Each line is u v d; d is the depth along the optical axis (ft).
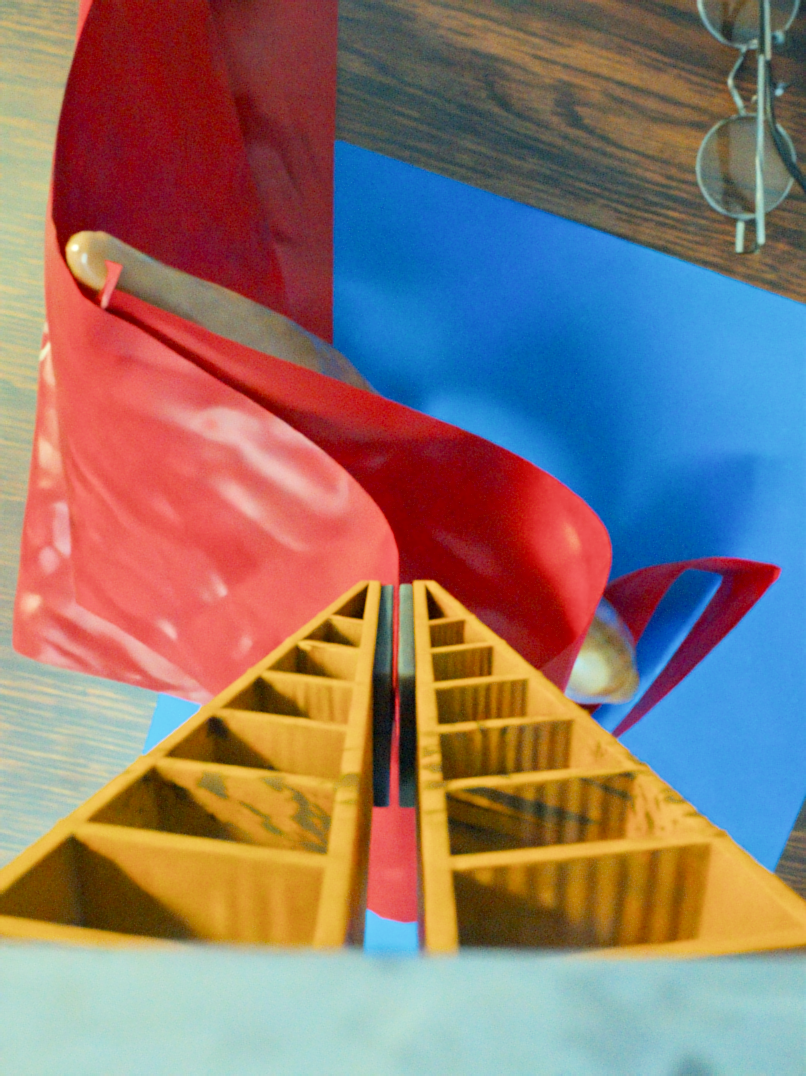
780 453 1.074
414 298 1.043
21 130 1.017
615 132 1.022
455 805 0.194
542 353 1.054
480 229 1.032
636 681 0.725
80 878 0.178
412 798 0.292
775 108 1.018
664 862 0.171
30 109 1.014
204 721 0.229
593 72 1.012
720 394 1.063
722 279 1.042
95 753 1.134
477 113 1.018
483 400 1.062
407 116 1.018
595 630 0.682
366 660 0.276
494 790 0.195
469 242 1.034
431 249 1.035
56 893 0.171
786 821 1.147
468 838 0.198
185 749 0.220
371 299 1.043
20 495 1.082
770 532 1.089
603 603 0.730
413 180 1.023
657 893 0.173
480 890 0.165
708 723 1.126
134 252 0.429
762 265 1.046
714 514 1.085
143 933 0.179
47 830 1.149
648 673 1.115
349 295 1.042
